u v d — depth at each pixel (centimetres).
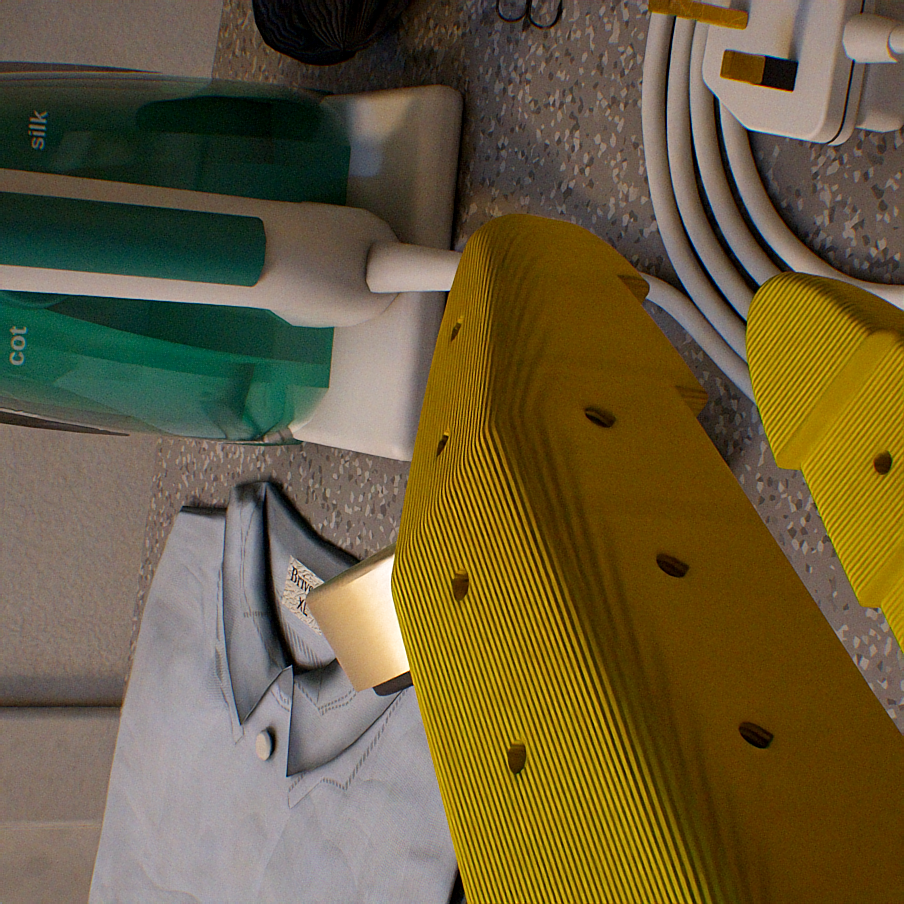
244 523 74.0
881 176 47.6
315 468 70.5
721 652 9.0
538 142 59.8
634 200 55.7
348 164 66.3
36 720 118.9
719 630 9.1
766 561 9.7
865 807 8.5
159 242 55.6
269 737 70.4
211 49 115.3
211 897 74.1
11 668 118.8
